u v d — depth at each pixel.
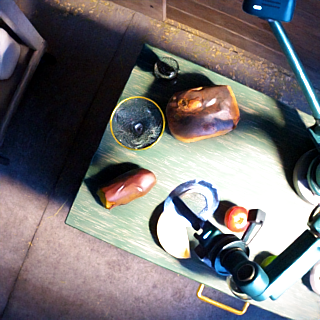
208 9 1.589
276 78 1.820
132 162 1.253
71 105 1.820
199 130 1.166
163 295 1.773
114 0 1.811
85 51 1.833
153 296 1.773
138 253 1.238
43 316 1.771
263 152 1.251
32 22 1.843
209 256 0.850
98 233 1.242
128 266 1.781
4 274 1.782
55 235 1.790
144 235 1.241
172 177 1.250
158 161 1.252
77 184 1.801
